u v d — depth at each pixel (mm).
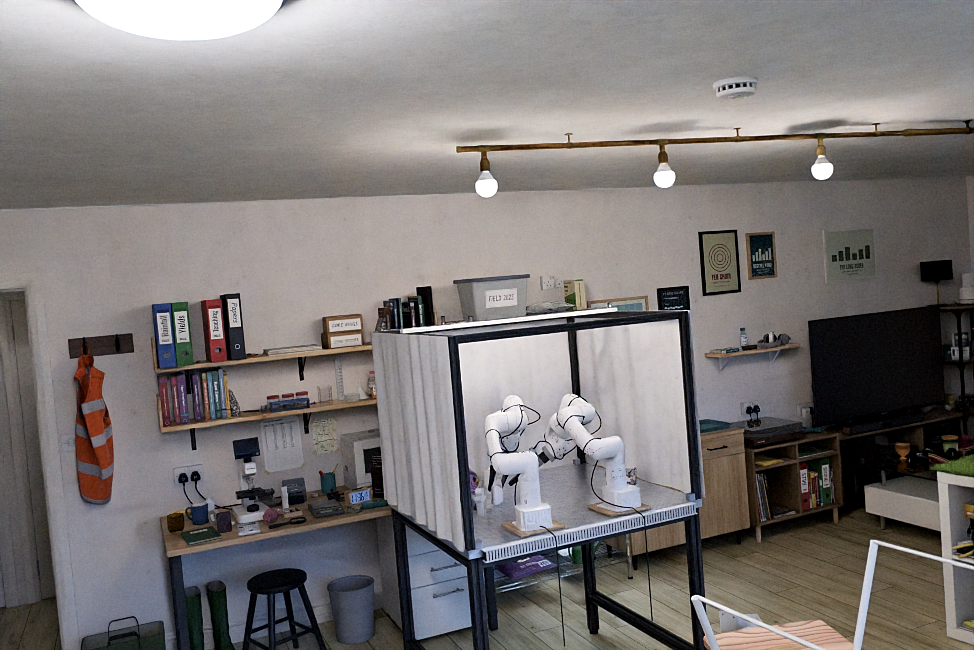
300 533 4705
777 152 4381
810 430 5763
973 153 5213
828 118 3431
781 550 5293
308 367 4718
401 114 2669
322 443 4751
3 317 5391
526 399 4188
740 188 5922
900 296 6547
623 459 3376
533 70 2248
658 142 3377
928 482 5523
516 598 4856
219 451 4530
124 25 1427
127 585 4351
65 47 1737
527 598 4843
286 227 4667
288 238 4671
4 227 4123
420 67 2123
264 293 4621
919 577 4675
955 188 6787
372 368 4866
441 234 5031
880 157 5009
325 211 4753
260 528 4011
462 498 3032
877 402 6144
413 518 3563
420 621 4315
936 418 6214
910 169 5920
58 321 4219
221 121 2555
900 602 4365
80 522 4263
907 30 2154
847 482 6047
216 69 1990
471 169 4068
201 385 4405
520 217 5239
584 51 2100
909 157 5140
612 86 2518
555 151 3714
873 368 6127
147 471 4387
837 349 5987
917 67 2604
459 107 2636
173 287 4434
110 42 1729
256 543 4609
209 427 4509
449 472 3069
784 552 5252
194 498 4480
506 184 4811
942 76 2774
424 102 2525
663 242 5665
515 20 1805
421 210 4980
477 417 4082
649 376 3739
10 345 5412
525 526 3159
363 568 4850
